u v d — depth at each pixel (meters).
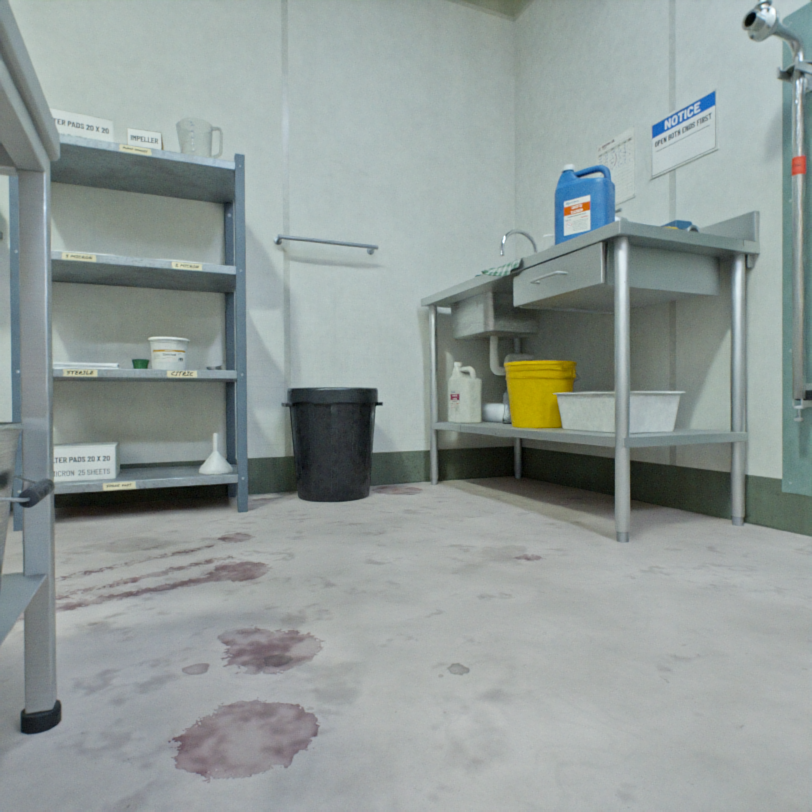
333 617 1.059
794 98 1.587
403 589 1.213
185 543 1.620
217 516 1.998
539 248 2.823
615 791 0.584
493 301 2.395
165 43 2.316
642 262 1.689
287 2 2.516
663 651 0.908
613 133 2.356
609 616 1.055
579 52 2.541
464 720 0.715
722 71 1.898
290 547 1.568
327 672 0.844
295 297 2.540
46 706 0.701
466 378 2.593
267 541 1.637
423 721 0.714
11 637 0.977
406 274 2.760
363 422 2.295
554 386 2.088
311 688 0.798
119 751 0.656
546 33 2.755
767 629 0.992
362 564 1.401
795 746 0.658
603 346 2.421
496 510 2.076
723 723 0.705
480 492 2.483
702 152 1.966
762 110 1.774
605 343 2.410
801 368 1.584
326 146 2.593
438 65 2.823
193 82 2.361
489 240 2.950
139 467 2.288
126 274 2.043
